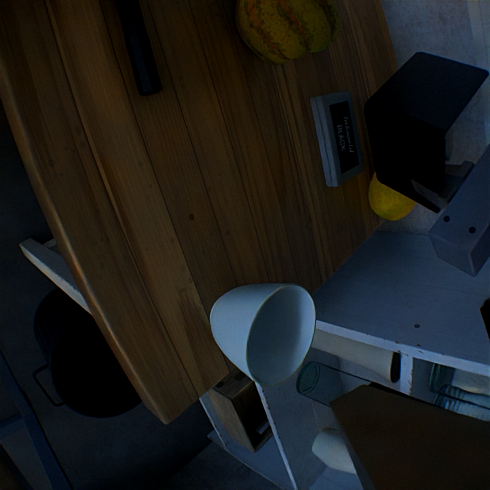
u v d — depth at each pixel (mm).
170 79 253
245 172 314
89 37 205
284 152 347
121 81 227
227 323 259
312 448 975
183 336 285
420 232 662
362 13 447
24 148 198
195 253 286
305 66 360
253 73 309
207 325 302
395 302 493
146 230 254
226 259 309
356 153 414
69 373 890
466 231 248
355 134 410
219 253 303
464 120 499
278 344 303
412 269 552
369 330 459
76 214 218
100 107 219
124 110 232
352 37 427
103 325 250
